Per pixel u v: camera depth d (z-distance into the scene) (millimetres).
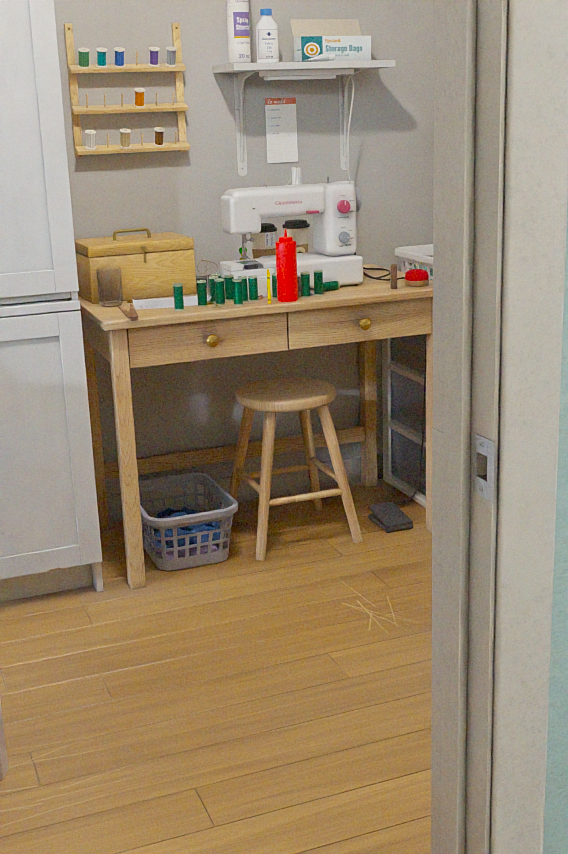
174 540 3032
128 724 2316
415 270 3097
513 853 1114
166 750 2218
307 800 2044
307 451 3394
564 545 1052
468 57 930
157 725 2309
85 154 3100
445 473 1063
